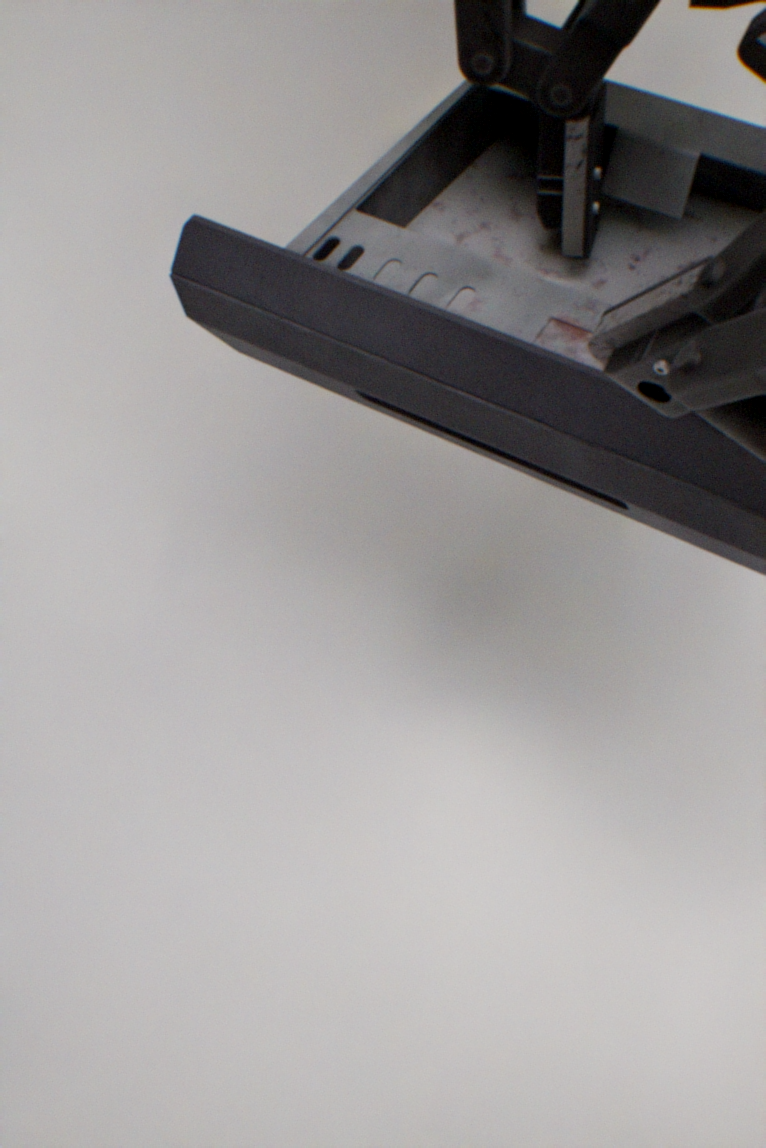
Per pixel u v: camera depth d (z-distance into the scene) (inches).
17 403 24.52
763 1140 20.54
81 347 24.70
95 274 25.05
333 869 22.03
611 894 21.60
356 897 21.89
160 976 21.82
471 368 14.00
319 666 22.88
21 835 22.56
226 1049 21.46
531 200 16.32
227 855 22.22
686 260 15.56
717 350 8.92
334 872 22.02
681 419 13.10
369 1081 21.18
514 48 14.18
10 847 22.53
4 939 22.16
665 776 21.99
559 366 13.55
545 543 23.11
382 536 23.37
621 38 13.52
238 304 15.12
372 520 23.45
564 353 13.71
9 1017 21.84
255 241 14.86
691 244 15.68
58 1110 21.43
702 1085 20.79
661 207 15.32
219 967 21.78
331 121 25.46
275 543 23.48
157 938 21.97
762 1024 20.94
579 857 21.78
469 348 13.95
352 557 23.31
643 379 10.65
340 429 23.91
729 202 15.95
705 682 22.32
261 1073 21.33
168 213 25.24
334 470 23.73
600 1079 20.93
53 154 25.75
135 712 22.93
